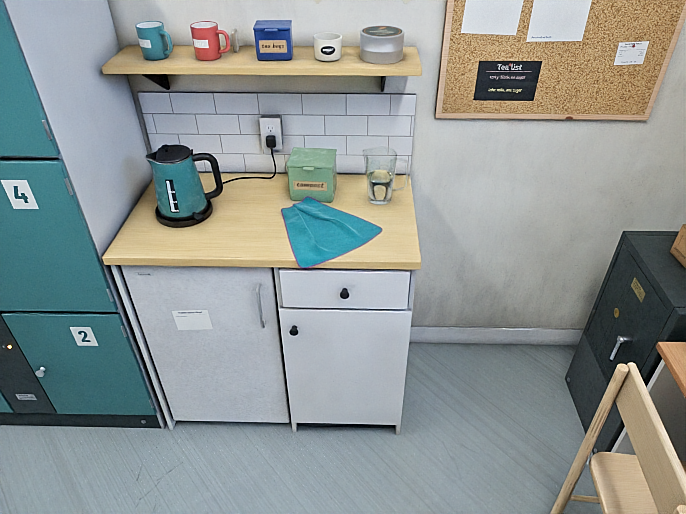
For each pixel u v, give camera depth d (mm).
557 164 1907
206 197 1703
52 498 1898
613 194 1977
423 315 2396
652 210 2016
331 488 1924
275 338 1781
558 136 1840
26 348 1805
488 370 2357
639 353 1703
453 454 2031
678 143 1843
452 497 1896
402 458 2018
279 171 1946
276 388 1948
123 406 2000
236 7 1609
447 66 1682
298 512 1855
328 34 1566
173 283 1639
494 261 2191
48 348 1803
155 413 2027
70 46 1395
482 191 1985
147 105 1801
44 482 1946
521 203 2013
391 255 1550
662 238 1784
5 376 1909
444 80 1711
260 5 1604
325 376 1858
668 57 1646
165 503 1882
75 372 1880
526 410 2189
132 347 1811
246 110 1802
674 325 1524
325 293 1613
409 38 1651
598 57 1652
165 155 1575
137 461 2011
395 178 1912
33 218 1468
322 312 1664
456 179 1957
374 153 1889
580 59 1657
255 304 1685
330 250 1566
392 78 1730
